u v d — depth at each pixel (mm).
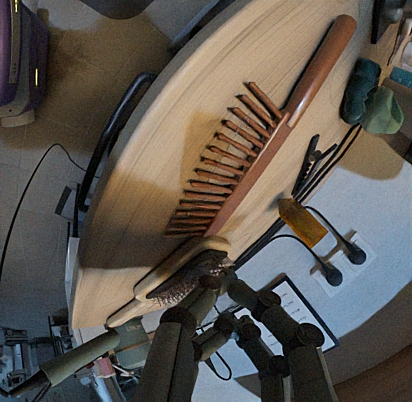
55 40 225
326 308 260
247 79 57
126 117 503
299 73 65
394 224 196
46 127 438
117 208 72
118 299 157
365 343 166
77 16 204
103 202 66
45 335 1863
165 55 509
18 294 836
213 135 73
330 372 187
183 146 69
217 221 119
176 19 386
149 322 433
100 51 362
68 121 491
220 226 128
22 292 862
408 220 172
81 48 309
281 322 64
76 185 720
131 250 103
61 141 526
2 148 331
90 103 500
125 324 261
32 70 183
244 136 76
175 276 136
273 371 56
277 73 60
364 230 245
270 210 205
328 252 292
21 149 406
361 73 71
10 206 492
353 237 253
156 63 522
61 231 831
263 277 381
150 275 138
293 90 73
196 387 400
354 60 70
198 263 142
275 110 71
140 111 55
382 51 71
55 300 1271
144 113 51
